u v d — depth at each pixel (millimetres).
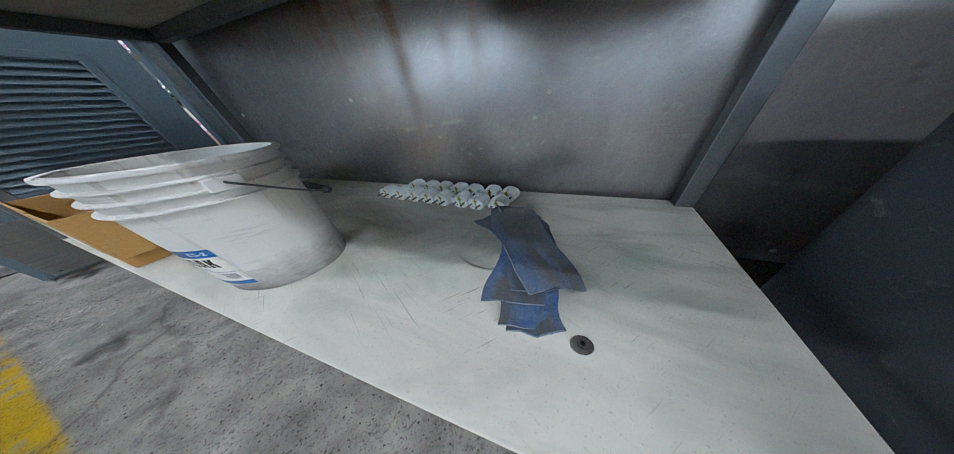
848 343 288
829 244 326
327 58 620
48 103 740
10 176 702
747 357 234
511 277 305
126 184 234
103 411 410
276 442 352
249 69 735
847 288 298
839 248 313
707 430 188
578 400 213
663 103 452
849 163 424
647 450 180
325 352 274
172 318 595
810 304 339
